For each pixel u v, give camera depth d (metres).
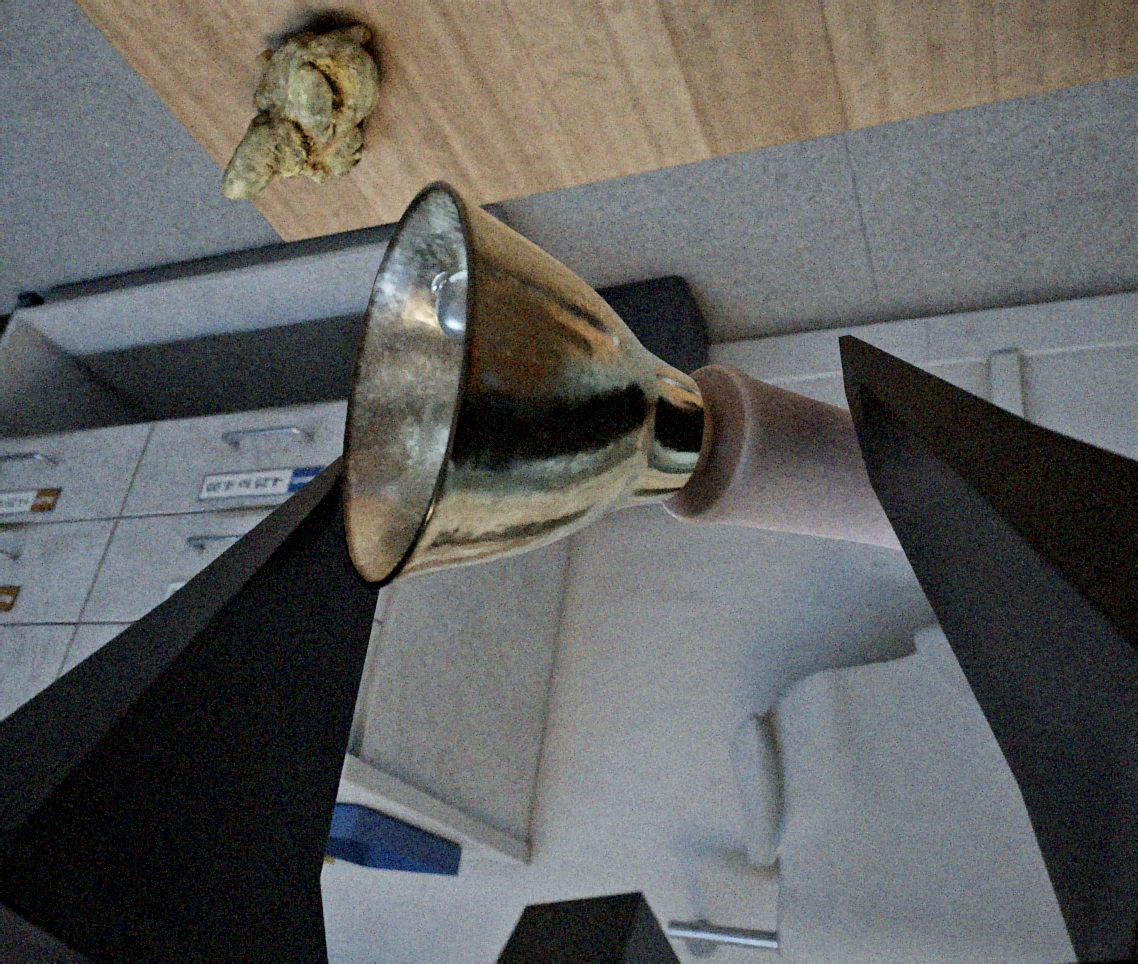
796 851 1.279
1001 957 1.146
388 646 1.237
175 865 0.102
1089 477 0.088
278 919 0.117
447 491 0.103
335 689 0.133
